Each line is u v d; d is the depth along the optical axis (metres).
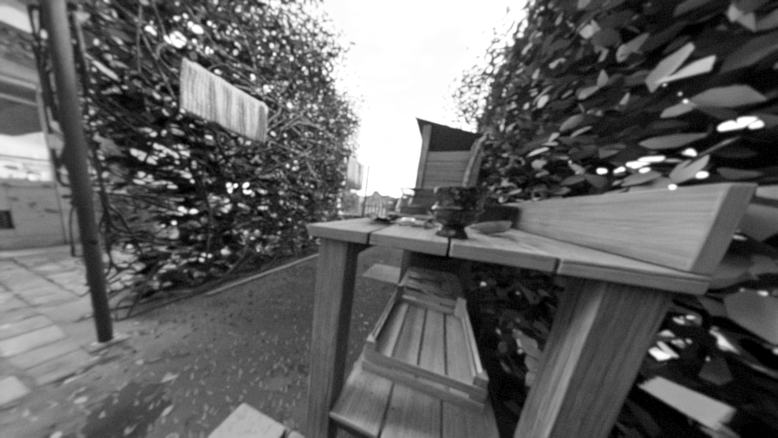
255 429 0.271
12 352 0.683
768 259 0.235
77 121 0.613
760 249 0.210
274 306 1.103
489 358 0.833
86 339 0.768
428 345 0.598
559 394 0.248
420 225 0.419
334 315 0.353
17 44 1.423
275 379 0.661
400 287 0.836
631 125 0.398
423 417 0.394
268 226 1.645
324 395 0.389
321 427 0.405
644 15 0.565
